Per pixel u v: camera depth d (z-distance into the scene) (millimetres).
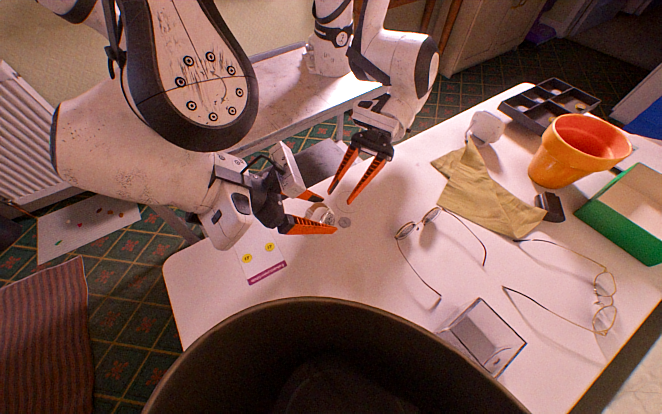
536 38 2505
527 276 484
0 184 1225
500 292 468
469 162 639
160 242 1349
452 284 477
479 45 2091
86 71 1175
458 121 744
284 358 279
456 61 2088
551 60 2379
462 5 1859
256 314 176
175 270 497
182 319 446
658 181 555
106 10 185
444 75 2235
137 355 1056
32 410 953
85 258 1301
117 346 1076
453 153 667
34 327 1115
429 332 164
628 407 371
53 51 1076
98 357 1053
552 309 450
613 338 424
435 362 187
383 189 605
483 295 465
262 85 825
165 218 682
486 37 2065
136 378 1012
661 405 341
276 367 279
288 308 182
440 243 524
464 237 532
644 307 451
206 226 317
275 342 233
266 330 205
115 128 235
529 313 447
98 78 1215
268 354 244
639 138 671
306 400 313
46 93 1155
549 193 554
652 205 569
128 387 995
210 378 187
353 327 215
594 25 2743
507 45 2307
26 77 1087
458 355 157
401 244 524
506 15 1990
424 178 623
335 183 511
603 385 440
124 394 983
